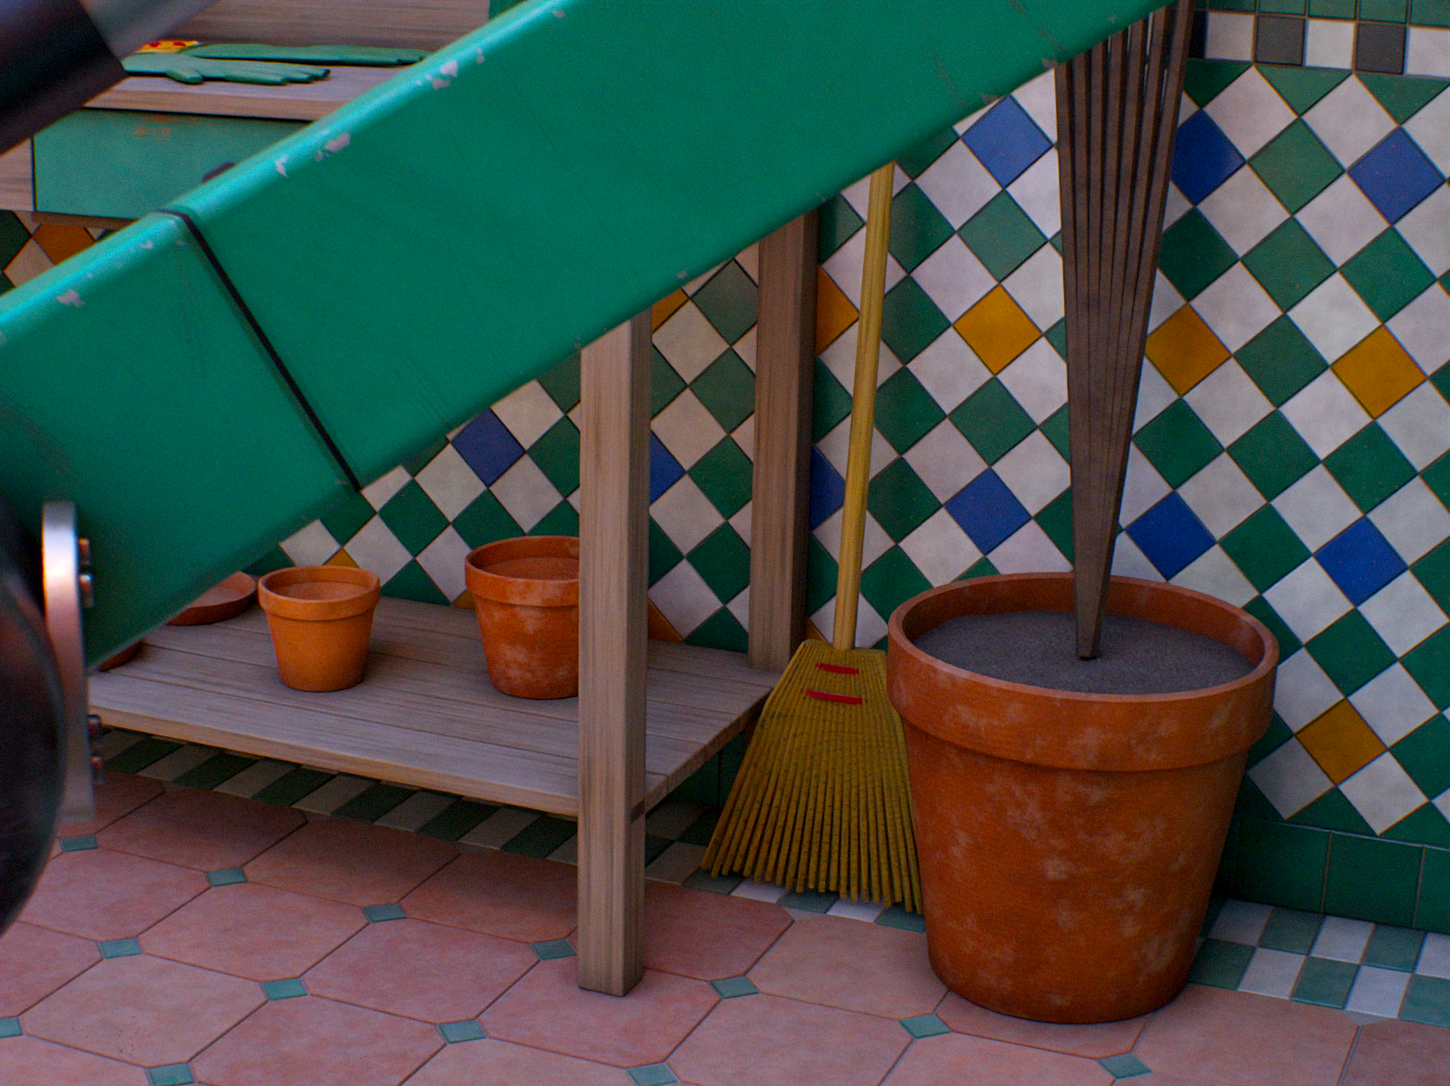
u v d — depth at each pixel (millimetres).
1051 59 240
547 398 2797
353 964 2441
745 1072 2252
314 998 2367
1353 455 2460
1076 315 2347
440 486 2883
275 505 233
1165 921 2328
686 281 238
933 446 2633
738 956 2484
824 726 2590
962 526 2645
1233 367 2484
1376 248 2397
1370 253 2400
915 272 2589
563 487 2820
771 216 238
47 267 3022
